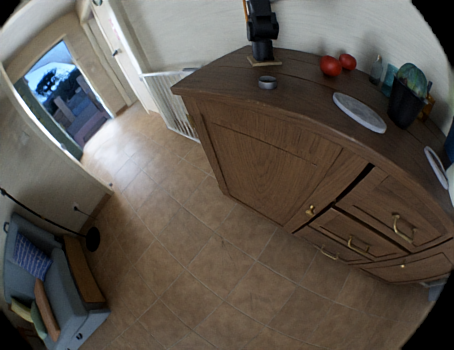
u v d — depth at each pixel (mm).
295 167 334
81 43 1164
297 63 329
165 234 1019
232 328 564
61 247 783
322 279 606
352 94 215
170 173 1328
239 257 835
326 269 633
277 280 695
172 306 703
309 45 370
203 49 693
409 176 95
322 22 255
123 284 821
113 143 1924
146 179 1358
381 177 159
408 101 87
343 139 175
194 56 773
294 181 377
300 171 331
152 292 775
